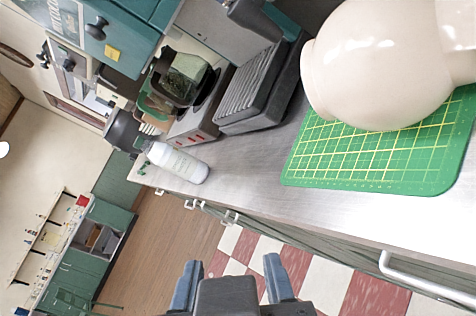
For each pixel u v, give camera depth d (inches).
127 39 22.94
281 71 26.38
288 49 26.95
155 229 194.56
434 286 14.49
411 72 11.33
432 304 46.85
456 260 10.79
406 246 12.50
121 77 53.20
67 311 231.41
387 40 11.26
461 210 11.39
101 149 263.47
